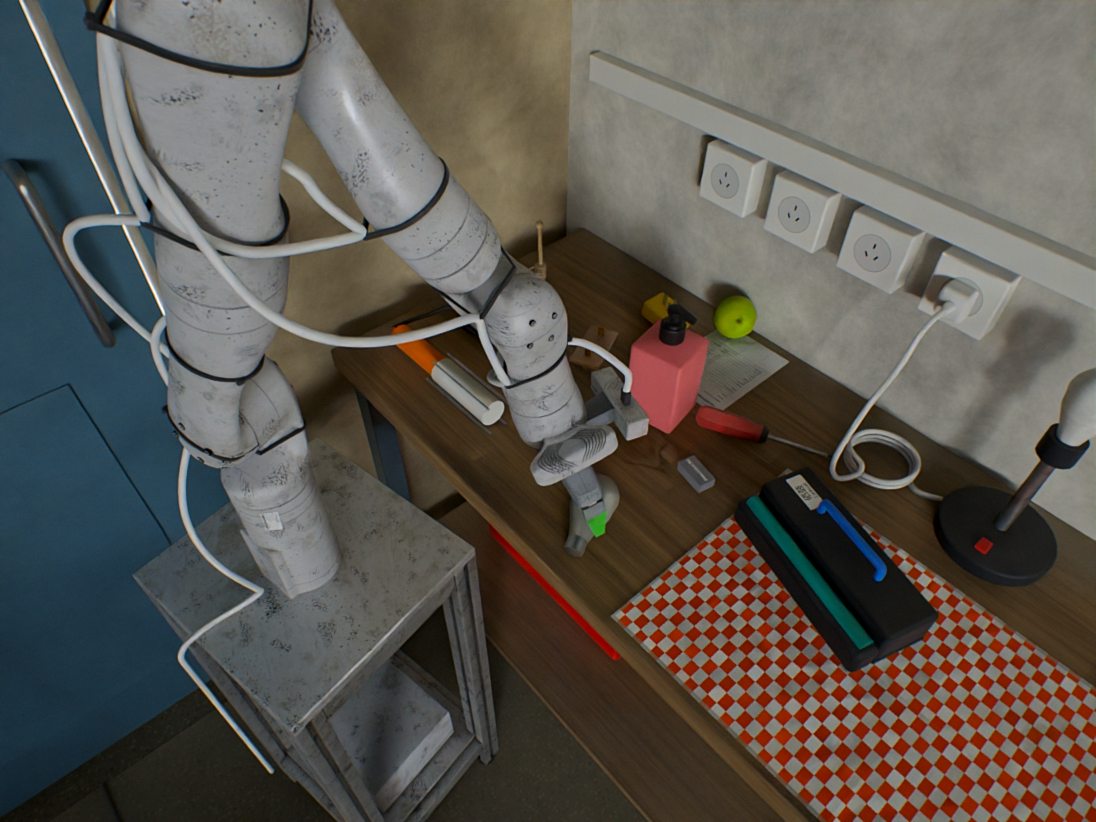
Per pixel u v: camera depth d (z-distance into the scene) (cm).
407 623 89.6
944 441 101.1
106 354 102.6
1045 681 77.9
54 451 104.9
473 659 112.9
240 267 48.9
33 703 128.4
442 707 131.0
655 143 115.8
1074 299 77.2
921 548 89.8
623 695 135.8
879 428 103.8
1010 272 82.2
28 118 81.0
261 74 36.5
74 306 95.9
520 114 120.6
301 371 120.2
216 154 40.4
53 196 87.1
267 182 43.6
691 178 113.6
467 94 111.5
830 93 89.7
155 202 41.3
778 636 81.6
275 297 54.3
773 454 100.4
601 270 130.2
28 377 97.0
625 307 122.9
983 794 70.0
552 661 140.4
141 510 121.1
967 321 86.6
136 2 33.5
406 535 96.1
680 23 101.5
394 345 115.9
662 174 117.9
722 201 106.6
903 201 86.7
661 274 129.6
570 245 135.7
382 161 48.0
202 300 50.9
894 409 105.1
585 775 146.7
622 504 94.4
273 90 37.8
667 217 121.7
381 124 47.2
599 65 113.6
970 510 90.8
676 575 87.0
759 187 103.7
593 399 78.9
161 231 46.0
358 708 130.7
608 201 131.1
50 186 86.3
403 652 164.7
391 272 121.2
